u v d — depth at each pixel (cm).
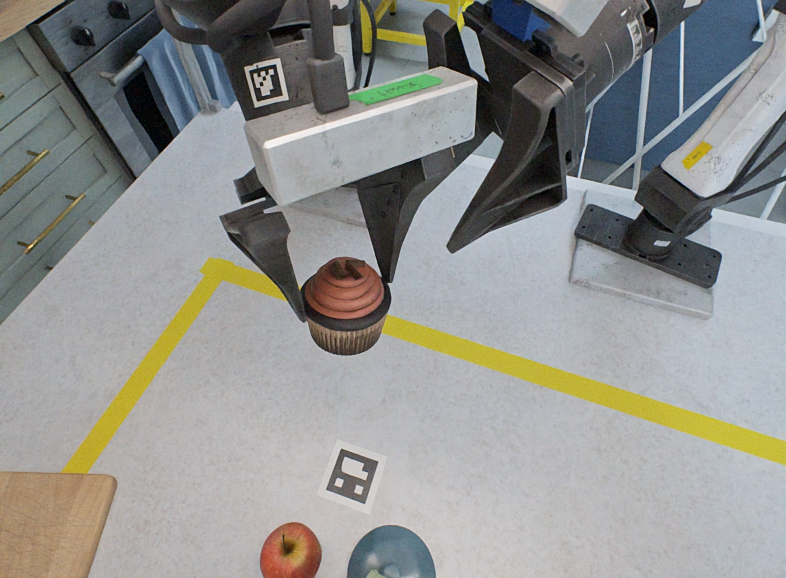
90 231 73.5
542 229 72.3
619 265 66.1
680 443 53.6
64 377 59.4
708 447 53.3
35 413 56.8
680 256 65.6
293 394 57.7
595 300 64.8
